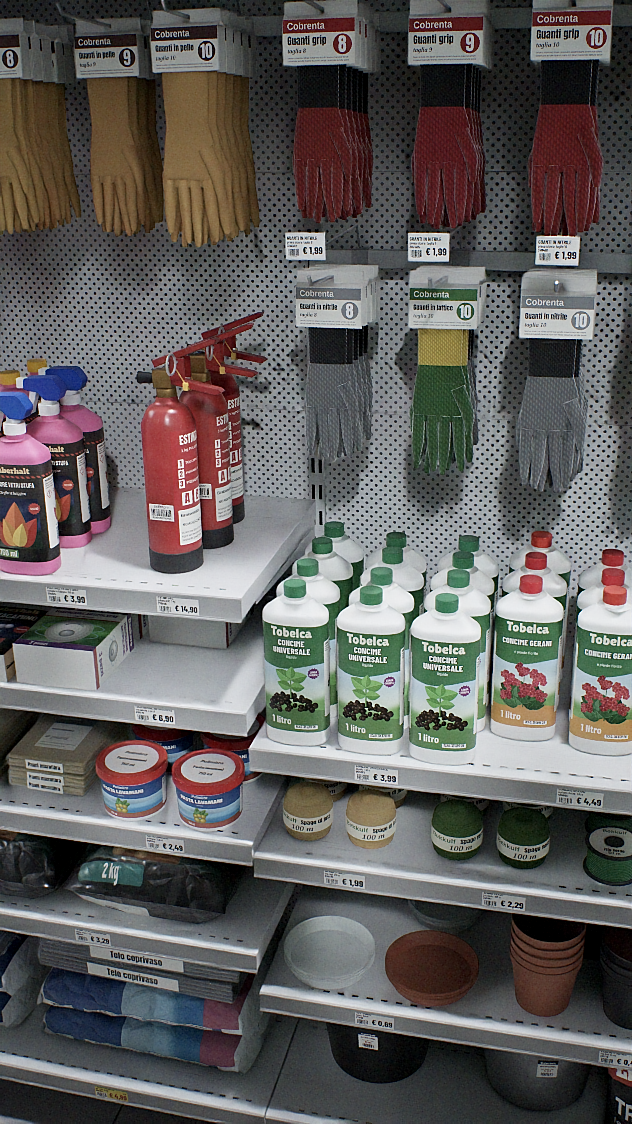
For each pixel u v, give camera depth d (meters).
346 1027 2.039
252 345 2.004
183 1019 2.089
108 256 2.010
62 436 1.790
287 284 1.949
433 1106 2.037
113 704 1.780
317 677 1.705
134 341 2.092
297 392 2.050
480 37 1.483
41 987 2.161
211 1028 2.082
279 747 1.747
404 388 1.964
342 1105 2.044
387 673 1.667
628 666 1.646
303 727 1.734
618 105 1.723
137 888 1.935
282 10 1.792
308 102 1.534
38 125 1.727
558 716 1.820
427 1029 1.860
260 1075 2.113
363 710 1.695
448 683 1.639
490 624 1.794
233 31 1.592
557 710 1.838
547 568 1.782
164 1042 2.124
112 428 2.128
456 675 1.632
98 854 1.968
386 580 1.711
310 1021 2.241
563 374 1.585
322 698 1.721
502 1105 2.035
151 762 1.885
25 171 1.664
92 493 1.894
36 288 2.065
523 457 1.636
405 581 1.788
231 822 1.861
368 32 1.579
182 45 1.546
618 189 1.766
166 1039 2.124
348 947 1.998
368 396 1.782
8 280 2.073
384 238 1.882
